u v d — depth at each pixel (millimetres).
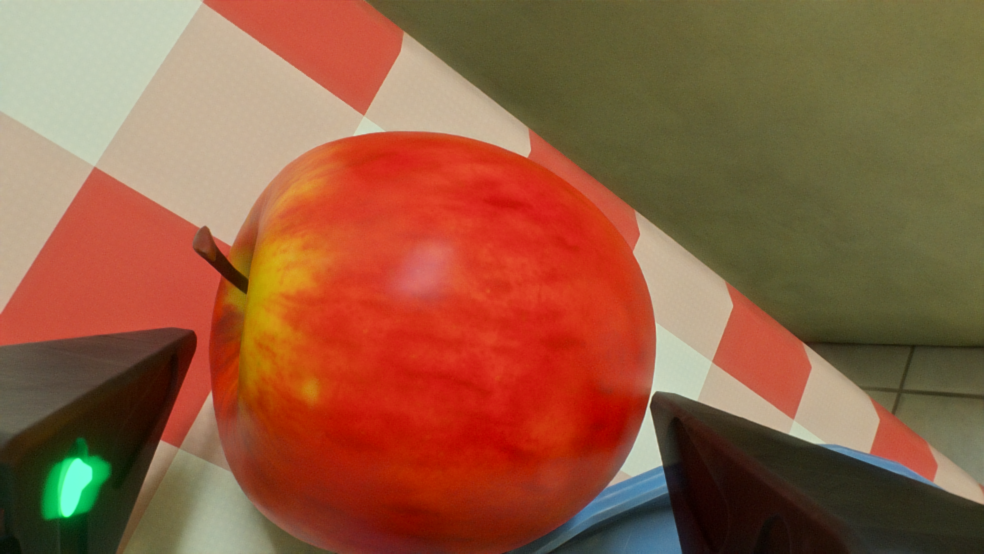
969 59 290
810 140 374
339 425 93
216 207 146
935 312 469
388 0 417
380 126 163
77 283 133
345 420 93
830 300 513
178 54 143
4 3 129
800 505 82
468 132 173
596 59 388
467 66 443
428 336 93
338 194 99
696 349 205
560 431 101
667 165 449
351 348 92
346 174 102
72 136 134
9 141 129
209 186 145
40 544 69
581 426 103
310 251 96
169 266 141
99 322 135
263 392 96
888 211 398
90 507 81
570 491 108
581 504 115
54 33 133
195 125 144
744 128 387
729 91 367
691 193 466
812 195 414
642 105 406
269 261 99
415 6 411
